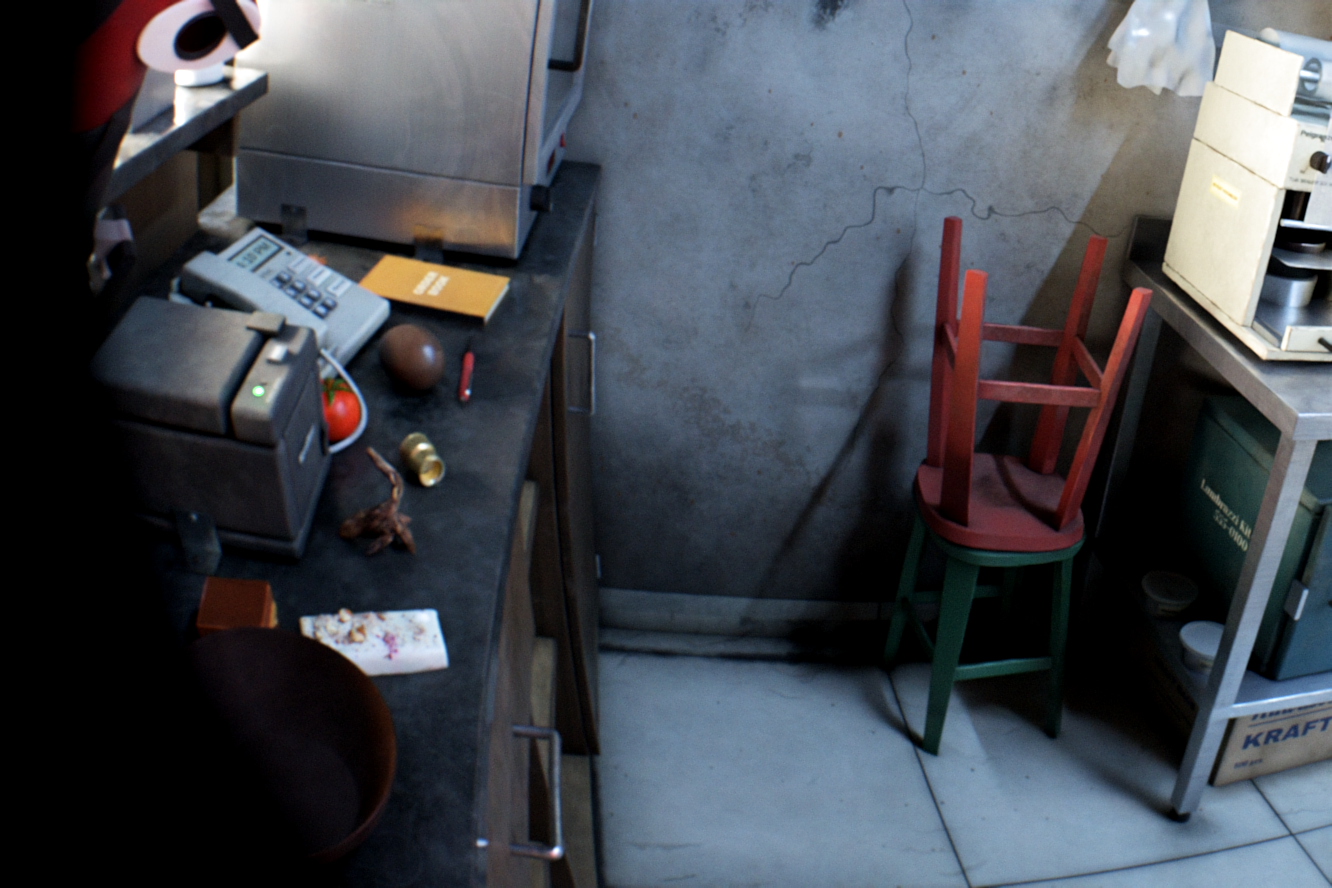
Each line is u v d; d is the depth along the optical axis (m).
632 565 1.631
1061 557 1.655
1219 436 1.847
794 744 1.537
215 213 0.806
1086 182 1.853
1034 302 1.871
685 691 1.557
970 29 1.682
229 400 0.418
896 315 1.757
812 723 1.606
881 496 1.834
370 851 0.296
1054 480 1.800
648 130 1.478
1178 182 1.936
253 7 0.180
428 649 0.444
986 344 1.850
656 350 1.569
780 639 1.802
